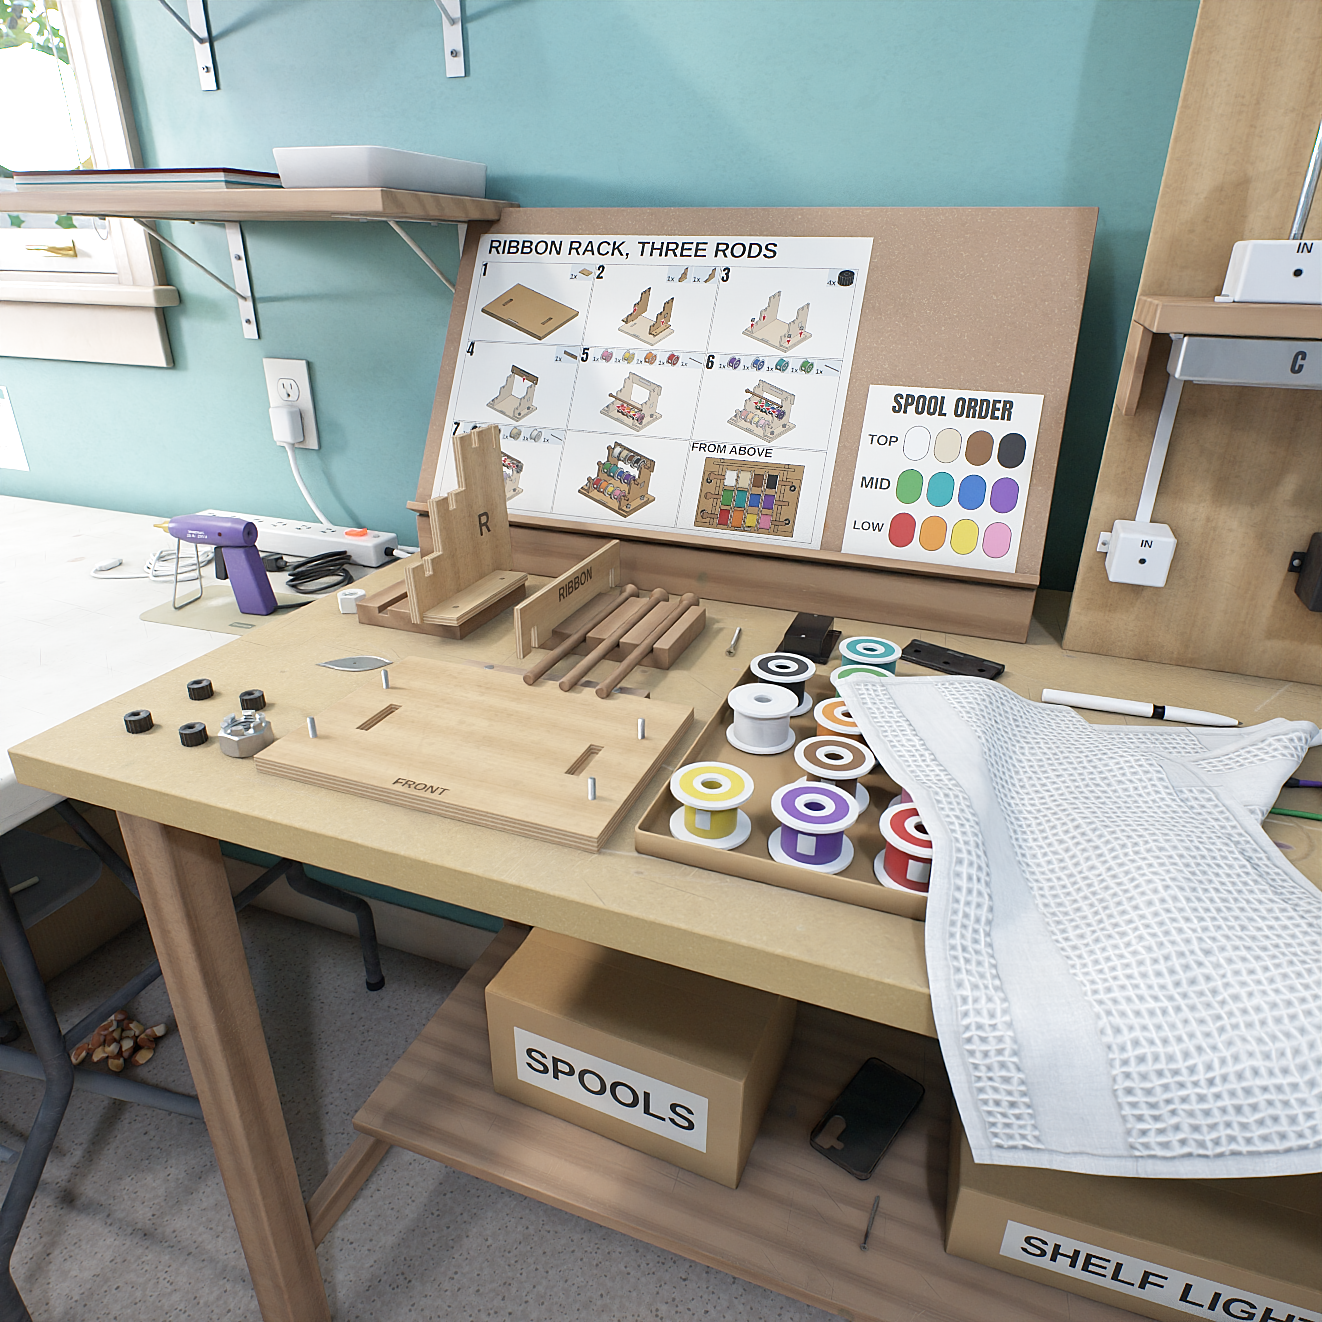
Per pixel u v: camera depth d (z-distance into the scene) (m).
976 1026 0.407
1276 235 0.623
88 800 0.595
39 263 1.358
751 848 0.512
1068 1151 0.404
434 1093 1.041
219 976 0.724
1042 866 0.493
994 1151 0.421
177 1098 1.162
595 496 0.898
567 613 0.784
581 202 0.970
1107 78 0.775
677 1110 0.925
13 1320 0.929
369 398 1.160
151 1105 1.127
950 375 0.804
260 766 0.581
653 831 0.526
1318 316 0.533
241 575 0.971
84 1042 1.369
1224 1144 0.377
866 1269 0.867
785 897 0.477
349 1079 1.314
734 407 0.862
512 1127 1.002
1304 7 0.574
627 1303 1.040
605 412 0.903
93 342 1.265
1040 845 0.507
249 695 0.663
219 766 0.589
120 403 1.311
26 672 0.851
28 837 1.086
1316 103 0.590
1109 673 0.740
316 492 1.249
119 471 1.365
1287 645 0.721
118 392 1.304
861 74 0.836
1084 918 0.453
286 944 1.567
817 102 0.857
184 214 0.924
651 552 0.886
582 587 0.806
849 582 0.827
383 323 1.110
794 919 0.461
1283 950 0.414
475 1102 1.031
